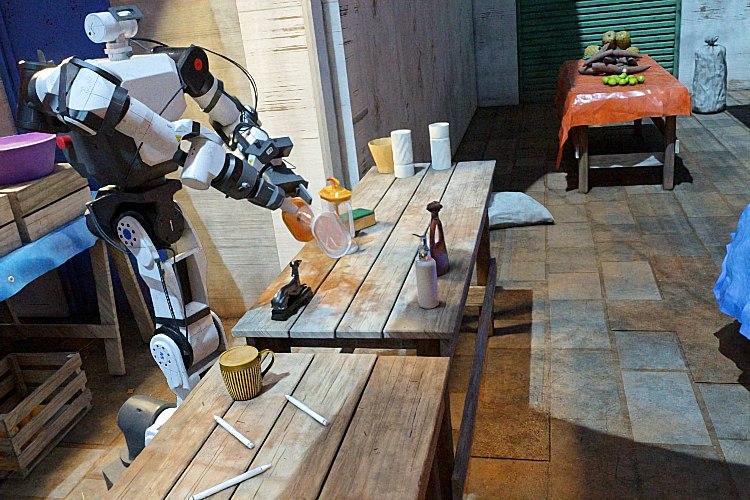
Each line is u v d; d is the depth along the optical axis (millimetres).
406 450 1208
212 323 1963
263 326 1656
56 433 2646
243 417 1356
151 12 3049
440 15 5650
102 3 3134
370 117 3346
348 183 3145
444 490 1764
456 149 6497
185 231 1916
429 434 1243
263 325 1661
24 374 2881
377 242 2117
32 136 2803
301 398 1398
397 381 1421
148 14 3056
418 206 2414
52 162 2698
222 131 2081
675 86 4500
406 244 2074
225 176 1522
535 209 4343
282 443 1264
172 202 1829
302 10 2840
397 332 1566
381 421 1296
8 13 3268
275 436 1286
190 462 1249
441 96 5626
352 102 3040
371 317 1640
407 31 4283
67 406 2898
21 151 2544
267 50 2998
